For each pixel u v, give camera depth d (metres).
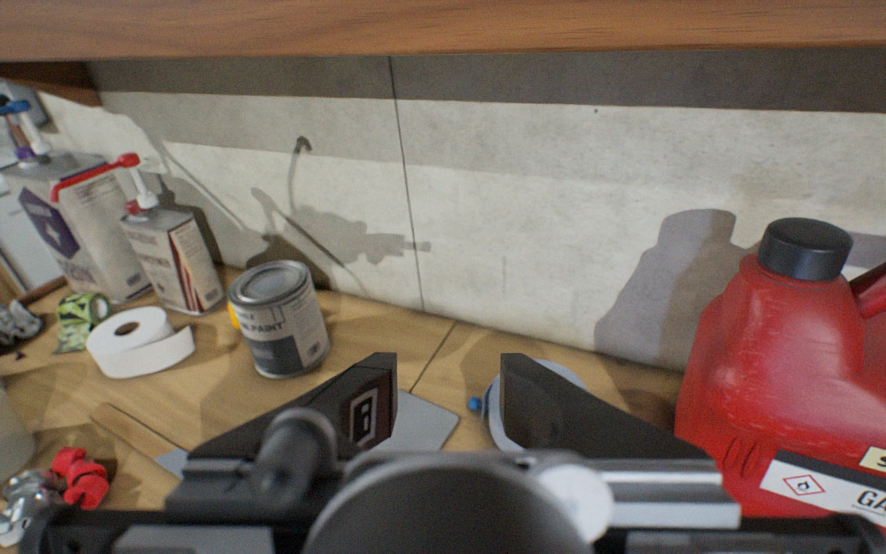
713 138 0.441
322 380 0.635
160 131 0.793
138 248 0.751
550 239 0.575
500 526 0.067
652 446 0.115
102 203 0.771
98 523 0.100
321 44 0.326
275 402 0.609
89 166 0.743
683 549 0.092
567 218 0.550
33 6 0.438
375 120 0.594
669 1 0.229
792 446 0.361
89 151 0.922
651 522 0.098
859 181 0.410
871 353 0.357
